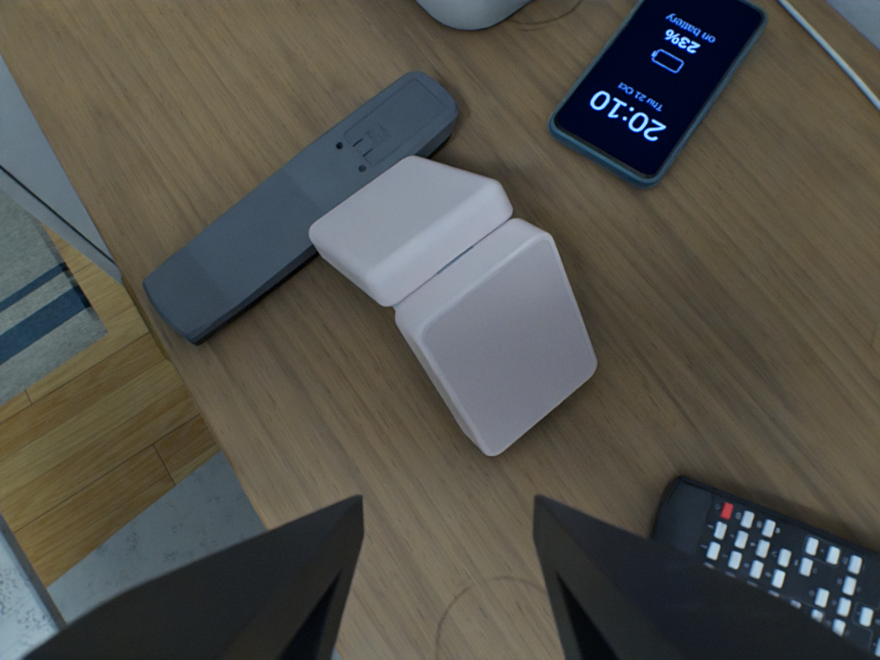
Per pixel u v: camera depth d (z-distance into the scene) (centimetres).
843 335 36.2
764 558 30.9
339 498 34.1
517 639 31.9
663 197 39.0
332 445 35.0
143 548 114.6
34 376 125.4
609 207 38.9
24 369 125.8
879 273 37.2
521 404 32.6
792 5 43.1
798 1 43.2
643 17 41.8
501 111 41.0
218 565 9.6
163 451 120.9
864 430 34.6
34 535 116.8
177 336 37.0
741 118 40.5
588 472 34.2
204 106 41.7
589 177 39.5
